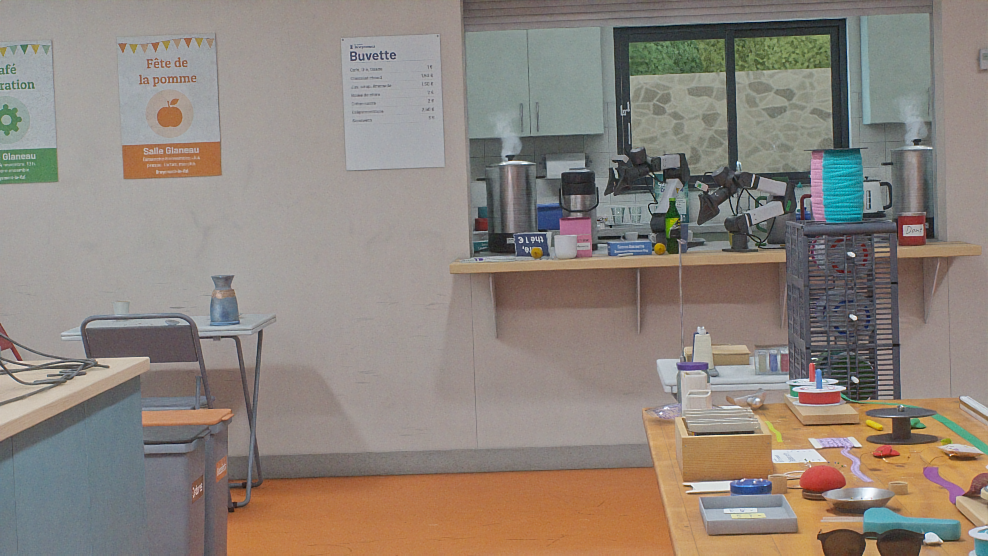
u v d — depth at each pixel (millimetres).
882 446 3512
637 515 7213
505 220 8685
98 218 8379
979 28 8173
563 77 11499
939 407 4125
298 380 8384
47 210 8387
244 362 8390
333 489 8061
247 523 7352
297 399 8389
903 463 3408
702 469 3303
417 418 8372
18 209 8392
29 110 8360
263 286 8367
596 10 8496
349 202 8329
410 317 8348
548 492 7789
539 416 8349
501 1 8502
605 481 8003
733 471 3301
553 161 11733
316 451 8399
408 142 8299
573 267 7885
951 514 2918
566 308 8317
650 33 11902
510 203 8677
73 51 8341
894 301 4406
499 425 8359
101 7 8325
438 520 7264
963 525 2830
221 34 8310
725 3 8470
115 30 8328
